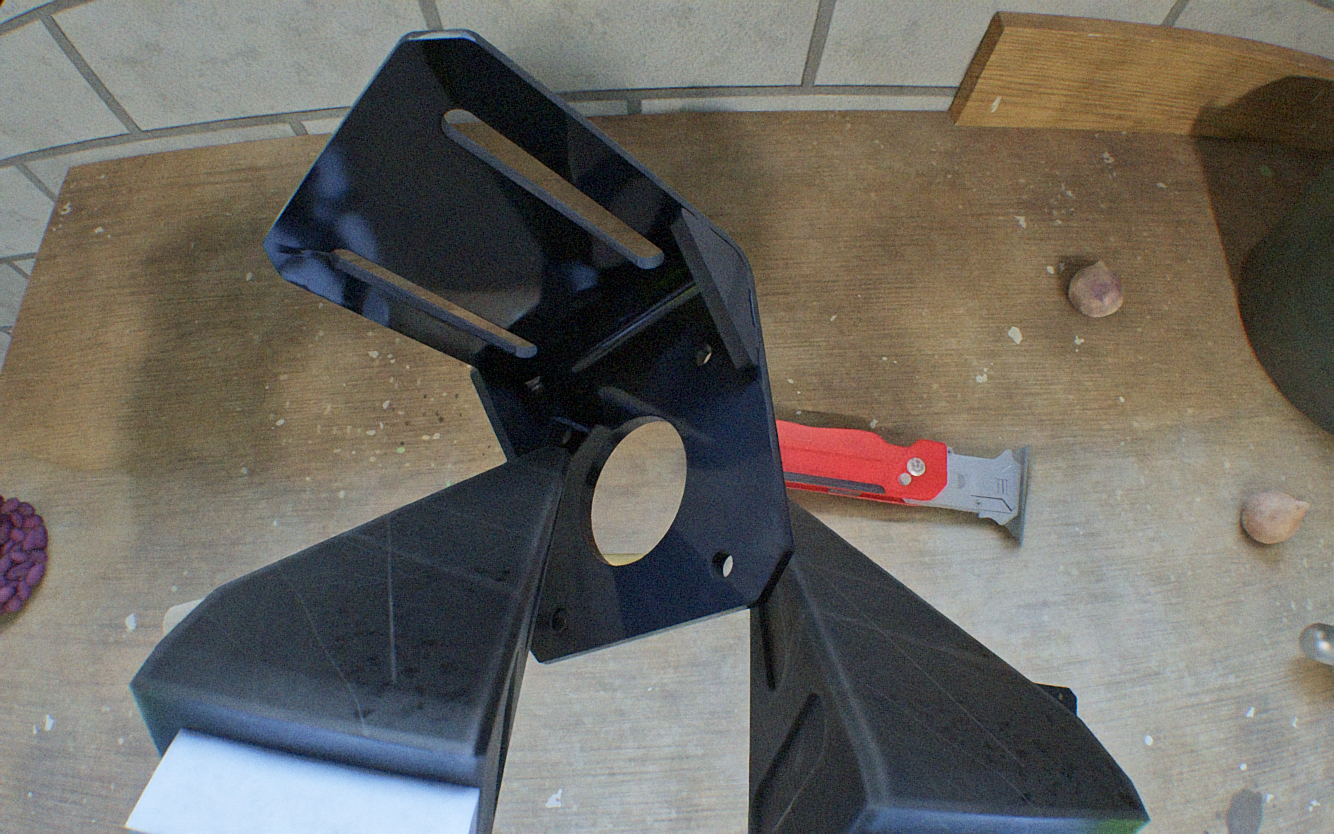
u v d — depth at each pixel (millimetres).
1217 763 338
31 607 352
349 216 87
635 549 376
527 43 426
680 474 391
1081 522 386
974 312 435
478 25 410
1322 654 327
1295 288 384
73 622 350
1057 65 436
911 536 382
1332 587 373
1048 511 388
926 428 405
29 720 329
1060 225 462
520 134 78
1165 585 374
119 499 377
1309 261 370
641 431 400
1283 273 394
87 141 452
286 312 423
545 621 100
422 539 69
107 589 358
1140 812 52
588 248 95
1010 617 367
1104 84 451
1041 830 51
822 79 470
